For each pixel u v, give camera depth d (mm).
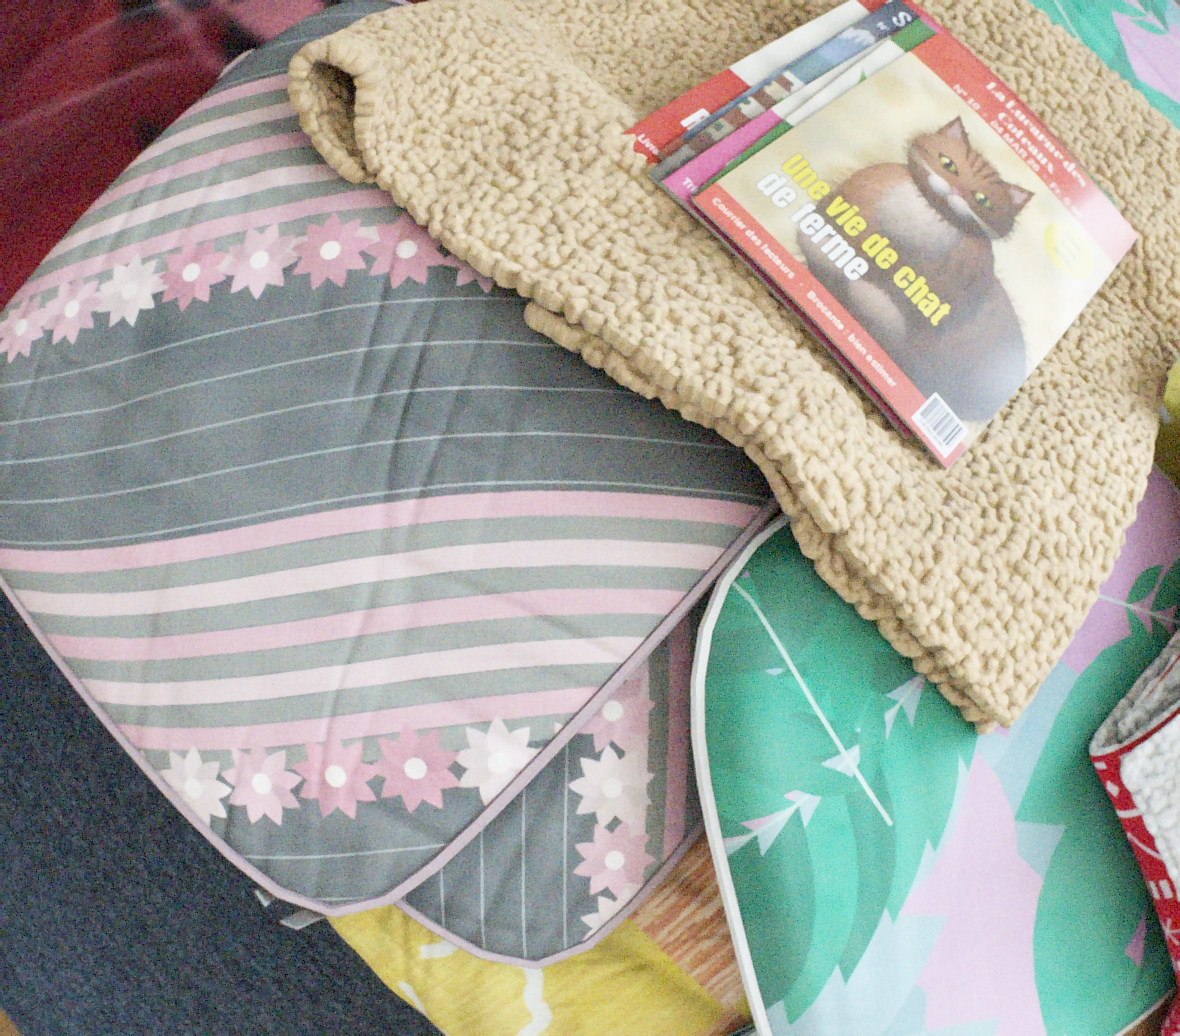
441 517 478
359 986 984
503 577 478
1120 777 416
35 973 963
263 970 984
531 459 482
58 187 495
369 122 464
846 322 467
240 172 499
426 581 476
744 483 491
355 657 472
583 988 507
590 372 488
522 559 479
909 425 461
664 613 489
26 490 474
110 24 545
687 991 508
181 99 515
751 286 484
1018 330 477
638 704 502
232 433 477
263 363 482
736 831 447
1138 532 495
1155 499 507
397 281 488
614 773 494
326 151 481
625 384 467
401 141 483
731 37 590
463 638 476
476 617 477
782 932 427
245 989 977
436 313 486
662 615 489
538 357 491
